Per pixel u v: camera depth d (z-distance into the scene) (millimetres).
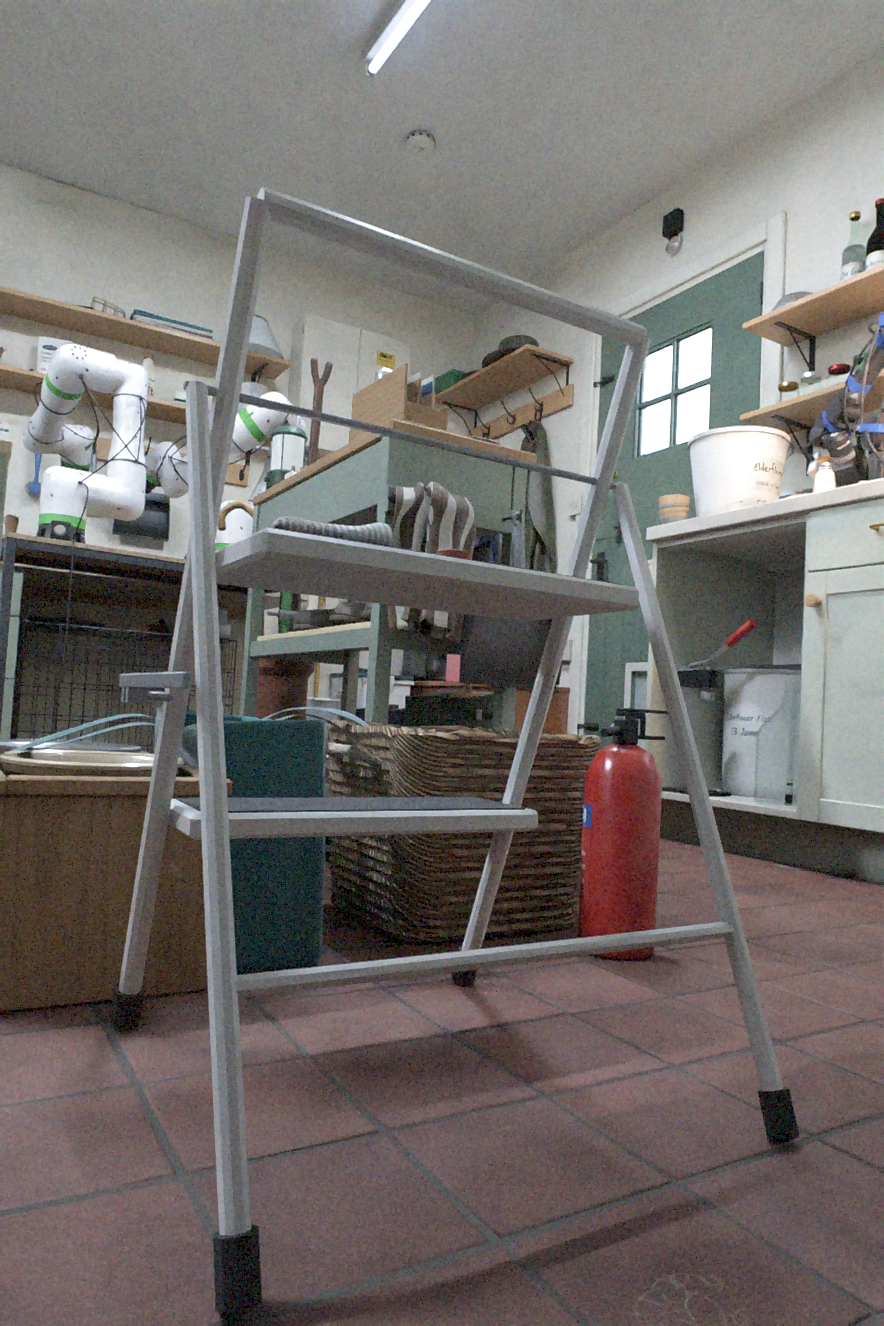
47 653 3531
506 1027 919
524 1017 952
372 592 807
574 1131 691
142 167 3454
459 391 4275
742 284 3047
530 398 4124
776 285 2893
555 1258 526
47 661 3530
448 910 1235
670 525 2450
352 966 563
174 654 753
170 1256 507
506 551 1795
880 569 1901
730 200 3121
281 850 1070
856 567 2056
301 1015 919
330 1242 531
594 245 3787
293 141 3246
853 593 1961
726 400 3074
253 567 695
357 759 1265
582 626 3651
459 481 1727
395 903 1233
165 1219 544
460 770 1235
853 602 1959
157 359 3774
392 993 1013
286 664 2385
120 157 3394
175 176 3505
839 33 2573
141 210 3745
